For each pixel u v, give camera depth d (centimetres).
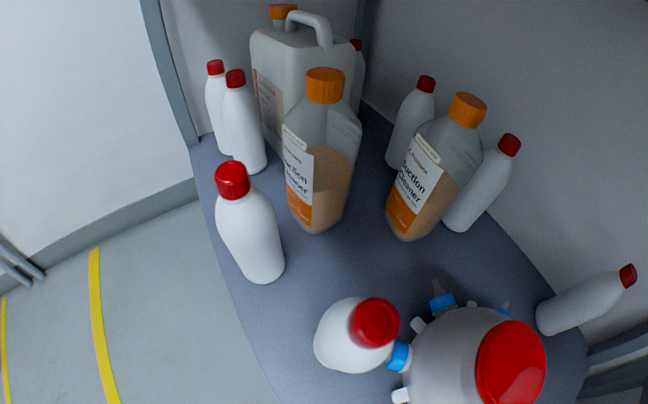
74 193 45.3
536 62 26.6
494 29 30.3
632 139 15.6
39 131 29.4
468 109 22.2
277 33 34.8
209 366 45.1
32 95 23.7
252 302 31.8
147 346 45.0
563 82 23.8
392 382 25.9
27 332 32.9
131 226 65.2
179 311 52.3
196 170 47.1
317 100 23.6
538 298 32.7
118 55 33.6
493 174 30.0
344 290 34.0
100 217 55.6
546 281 34.8
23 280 39.6
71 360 35.3
